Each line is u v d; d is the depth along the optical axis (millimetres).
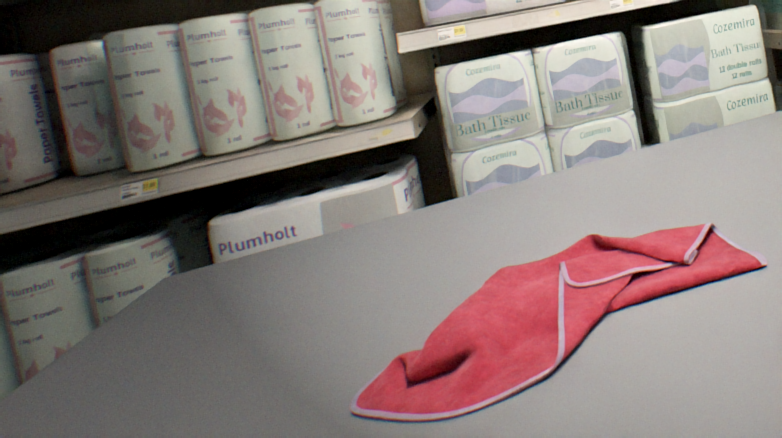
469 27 1118
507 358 416
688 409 337
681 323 424
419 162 1474
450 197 1494
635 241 534
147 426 416
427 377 411
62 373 519
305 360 467
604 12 1192
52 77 1158
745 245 528
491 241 647
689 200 663
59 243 1068
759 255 501
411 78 1475
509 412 362
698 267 490
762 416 322
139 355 527
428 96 1382
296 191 1117
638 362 388
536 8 1208
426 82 1485
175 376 478
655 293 463
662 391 356
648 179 764
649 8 1679
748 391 343
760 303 432
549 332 438
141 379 483
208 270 719
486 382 393
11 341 921
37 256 982
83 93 1066
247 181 1357
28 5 1242
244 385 446
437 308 514
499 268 574
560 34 1596
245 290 634
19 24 1238
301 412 400
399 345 464
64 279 946
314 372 447
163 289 682
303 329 520
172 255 1028
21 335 915
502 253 609
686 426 324
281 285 630
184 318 590
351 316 528
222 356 498
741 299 441
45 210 910
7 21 1244
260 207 1044
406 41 1080
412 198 1162
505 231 670
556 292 475
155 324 588
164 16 1318
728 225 577
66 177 1111
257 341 513
